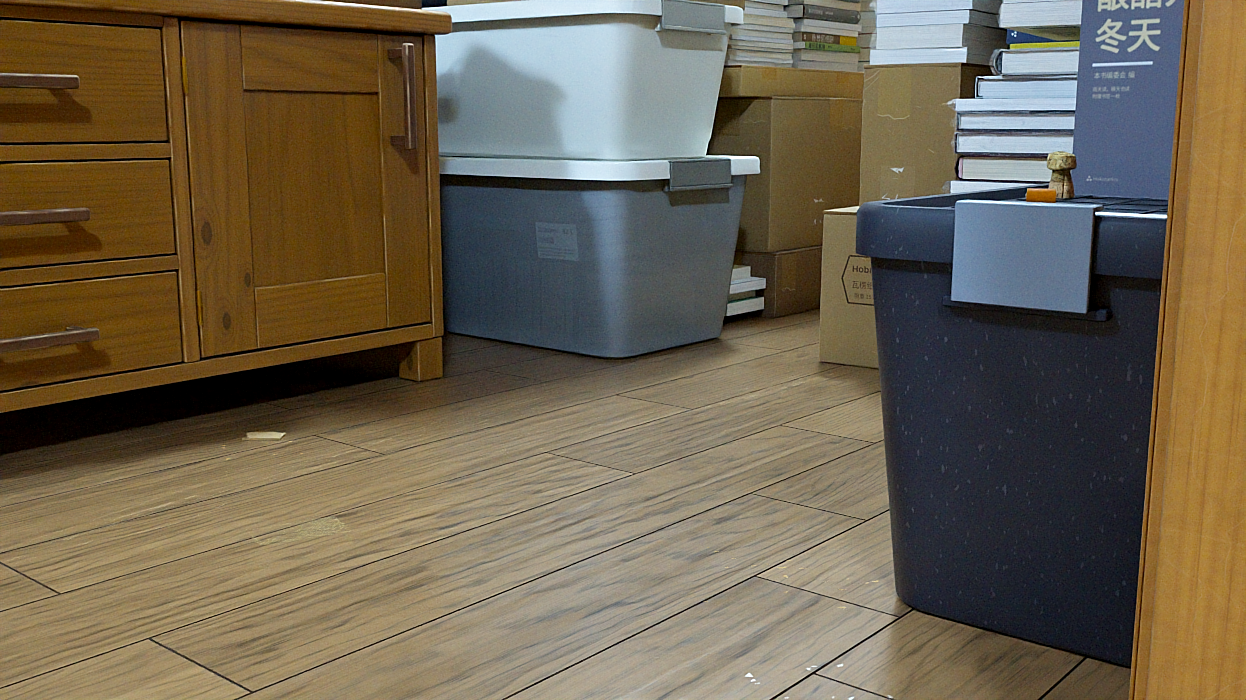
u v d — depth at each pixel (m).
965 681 0.789
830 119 2.334
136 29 1.325
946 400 0.844
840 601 0.921
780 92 2.246
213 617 0.891
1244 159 0.463
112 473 1.256
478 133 1.994
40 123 1.258
